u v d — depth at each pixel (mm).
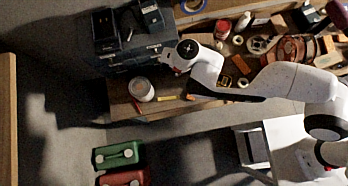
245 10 996
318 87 486
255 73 983
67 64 1178
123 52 751
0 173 497
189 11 779
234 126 1600
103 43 703
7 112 531
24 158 842
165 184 1684
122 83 1006
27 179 836
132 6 767
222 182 1665
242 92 566
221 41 1029
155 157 1736
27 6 691
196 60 593
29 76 972
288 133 1011
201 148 1734
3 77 554
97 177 1459
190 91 624
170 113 1613
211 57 602
